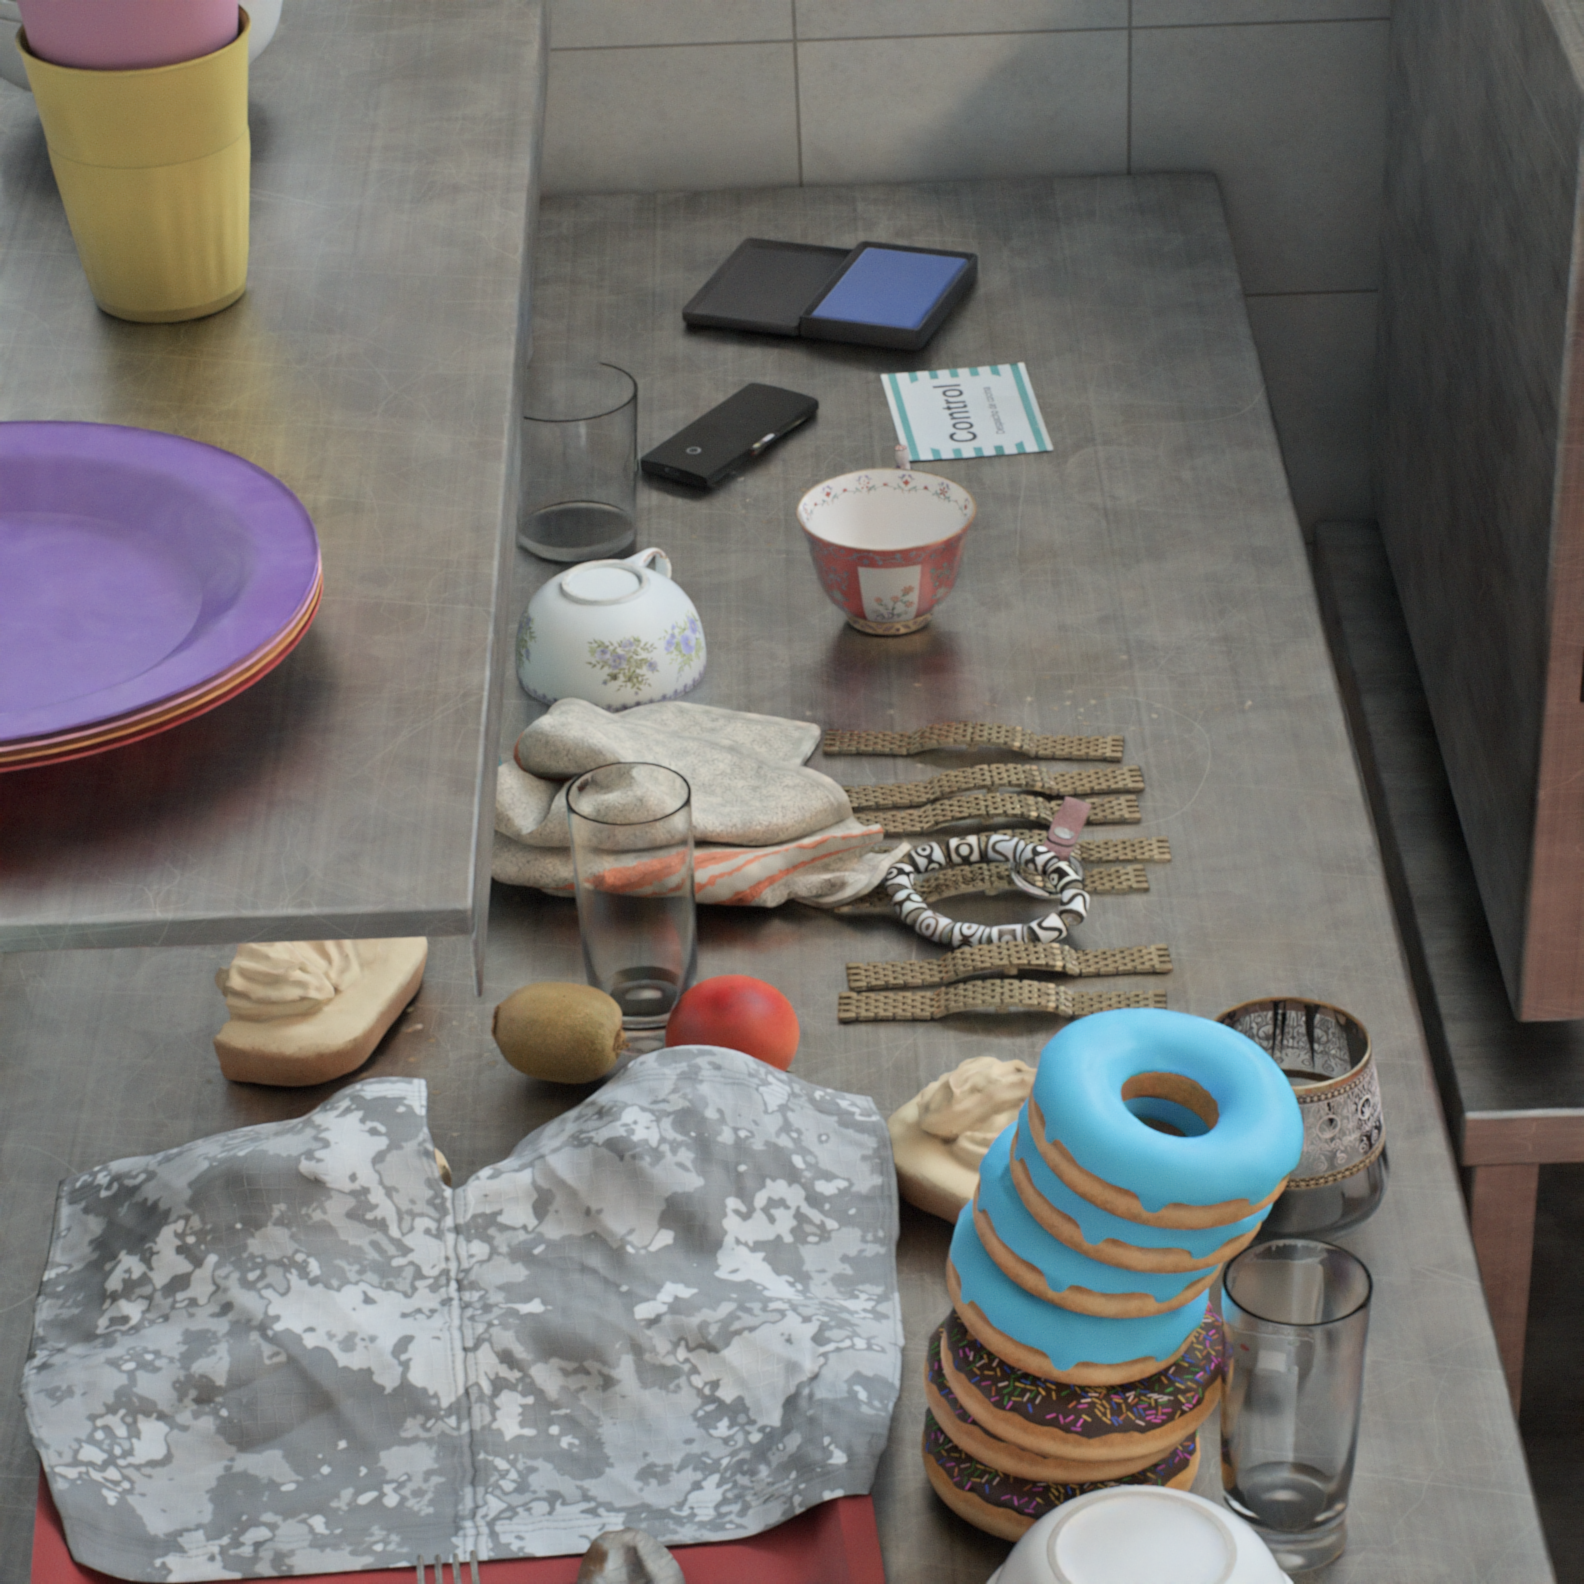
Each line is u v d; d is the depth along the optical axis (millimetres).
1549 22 2102
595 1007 1920
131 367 1468
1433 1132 1891
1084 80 2714
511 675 2246
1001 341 2549
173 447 1360
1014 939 2008
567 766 2067
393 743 1258
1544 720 2229
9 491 1358
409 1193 1813
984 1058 1860
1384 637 2774
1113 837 2097
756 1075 1858
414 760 1250
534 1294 1784
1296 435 2869
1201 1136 1588
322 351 1474
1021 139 2737
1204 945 2018
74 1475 1698
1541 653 2208
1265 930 2026
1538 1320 2824
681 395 2505
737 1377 1747
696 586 2317
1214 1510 1575
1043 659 2241
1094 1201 1531
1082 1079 1542
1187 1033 1569
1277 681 2214
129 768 1252
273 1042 1930
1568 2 2111
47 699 1260
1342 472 2886
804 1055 1955
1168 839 2090
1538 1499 2680
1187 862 2077
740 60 2702
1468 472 2421
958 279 2585
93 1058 1972
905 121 2729
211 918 1187
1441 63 2454
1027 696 2211
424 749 1255
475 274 1520
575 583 2222
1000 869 2059
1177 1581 1545
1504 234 2263
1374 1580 1656
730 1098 1842
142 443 1363
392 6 1730
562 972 2017
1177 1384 1626
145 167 1452
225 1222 1801
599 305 2608
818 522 2270
